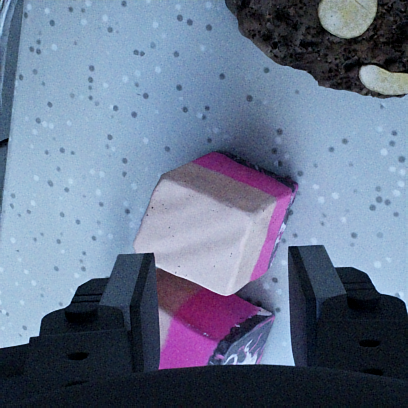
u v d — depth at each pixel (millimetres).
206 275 232
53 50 270
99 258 286
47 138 281
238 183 236
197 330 247
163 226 231
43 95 277
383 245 245
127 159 271
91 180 279
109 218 280
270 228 241
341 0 215
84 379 102
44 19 268
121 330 117
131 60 260
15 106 283
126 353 109
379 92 218
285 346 268
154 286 178
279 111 246
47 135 280
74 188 282
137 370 148
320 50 221
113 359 107
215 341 245
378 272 248
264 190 237
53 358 108
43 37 270
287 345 267
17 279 303
